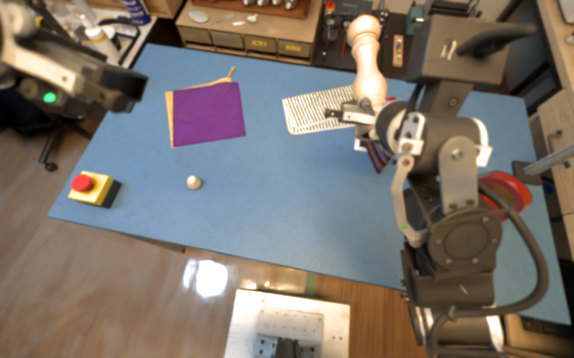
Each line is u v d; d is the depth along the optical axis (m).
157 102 0.752
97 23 0.913
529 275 0.564
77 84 0.147
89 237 1.354
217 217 0.616
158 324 1.196
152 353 1.151
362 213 0.620
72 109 0.941
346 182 0.652
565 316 0.533
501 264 0.574
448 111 0.225
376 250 0.586
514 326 0.856
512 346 0.834
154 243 1.028
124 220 0.613
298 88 0.773
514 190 0.522
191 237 0.597
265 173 0.662
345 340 0.765
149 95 0.762
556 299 0.546
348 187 0.647
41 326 1.193
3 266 1.297
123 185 0.649
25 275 1.280
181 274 1.282
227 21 0.978
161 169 0.666
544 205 0.628
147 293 1.248
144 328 1.189
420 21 1.055
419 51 0.214
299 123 0.718
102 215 0.618
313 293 1.247
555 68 0.848
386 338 1.173
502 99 0.756
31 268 1.293
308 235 0.599
